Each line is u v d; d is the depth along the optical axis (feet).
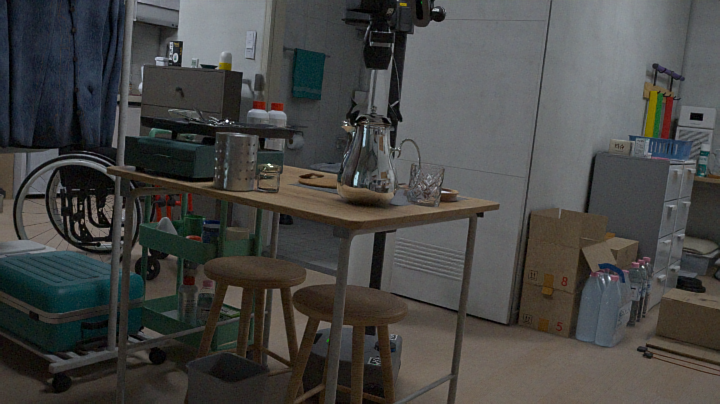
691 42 17.547
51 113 7.629
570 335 10.424
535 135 10.384
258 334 7.176
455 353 6.467
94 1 7.880
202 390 5.659
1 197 9.272
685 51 17.642
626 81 13.810
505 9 10.382
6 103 7.205
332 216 4.610
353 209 5.004
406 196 6.054
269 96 13.606
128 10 6.833
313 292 6.006
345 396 7.126
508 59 10.397
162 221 8.169
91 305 7.260
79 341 7.191
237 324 8.023
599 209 12.726
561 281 10.391
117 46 8.205
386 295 6.145
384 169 5.203
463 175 10.934
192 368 5.683
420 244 11.446
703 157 16.115
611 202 12.592
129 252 6.172
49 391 6.860
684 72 17.684
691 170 13.292
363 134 5.218
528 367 8.945
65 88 7.707
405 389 7.848
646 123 15.224
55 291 6.962
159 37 22.411
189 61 14.751
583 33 11.384
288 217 17.567
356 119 5.308
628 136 14.544
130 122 19.440
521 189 10.383
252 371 5.950
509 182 10.490
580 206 12.649
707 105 17.409
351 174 5.194
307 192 5.693
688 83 17.643
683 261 16.785
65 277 7.344
